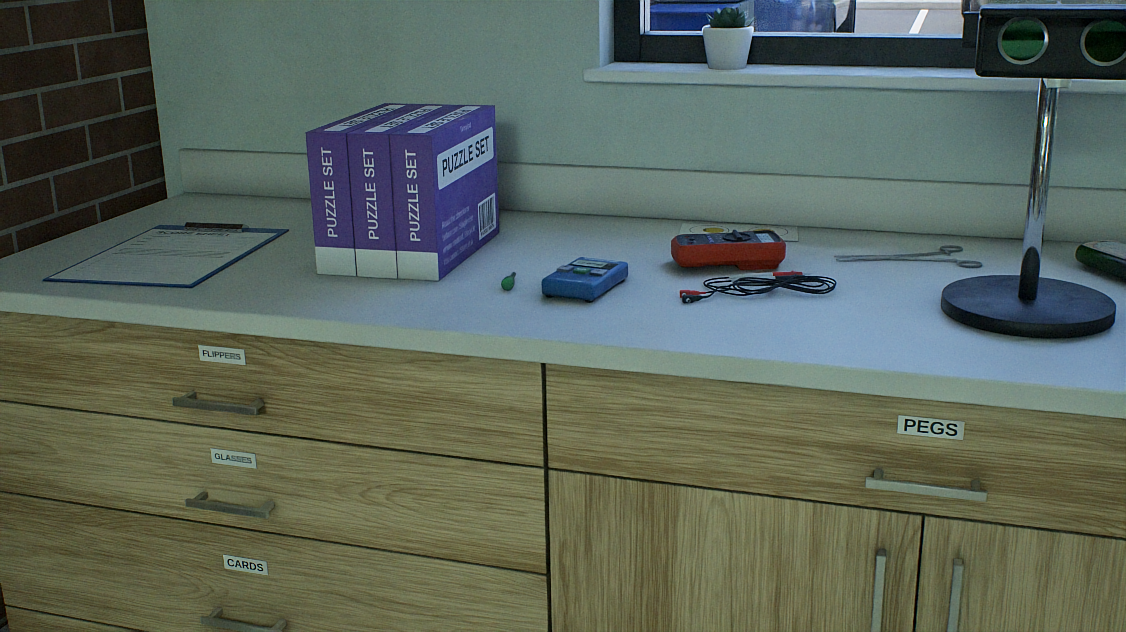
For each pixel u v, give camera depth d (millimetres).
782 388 1373
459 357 1492
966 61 1849
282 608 1703
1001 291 1499
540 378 1466
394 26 2032
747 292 1550
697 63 1972
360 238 1661
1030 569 1346
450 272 1694
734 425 1405
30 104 1922
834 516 1400
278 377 1586
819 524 1409
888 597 1409
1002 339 1385
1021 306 1441
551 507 1516
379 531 1610
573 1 1925
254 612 1722
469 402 1507
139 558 1760
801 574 1436
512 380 1479
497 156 2045
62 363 1695
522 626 1584
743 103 1889
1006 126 1779
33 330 1693
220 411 1633
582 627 1555
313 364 1563
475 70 2011
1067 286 1514
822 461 1384
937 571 1381
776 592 1453
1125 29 1215
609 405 1448
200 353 1613
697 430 1422
